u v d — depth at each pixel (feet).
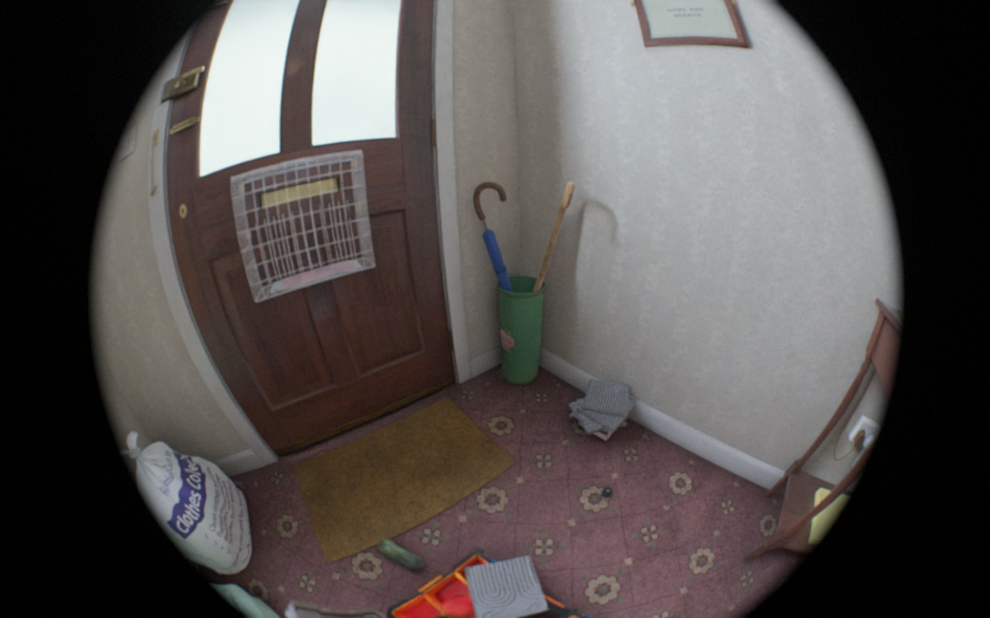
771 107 0.932
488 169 3.181
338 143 1.992
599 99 2.241
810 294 1.146
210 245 1.424
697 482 1.943
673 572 1.075
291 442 2.390
